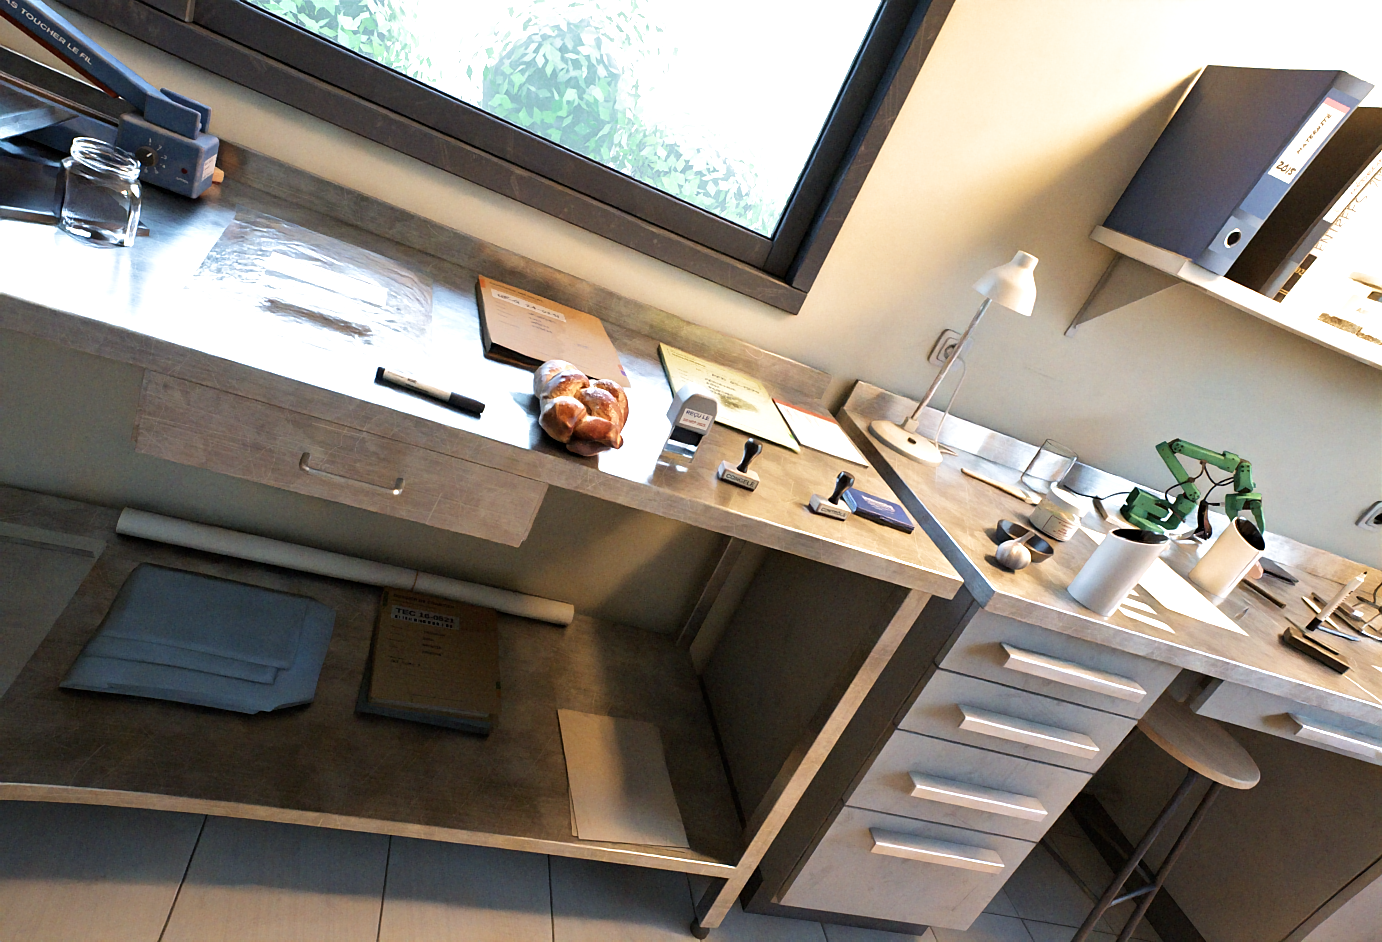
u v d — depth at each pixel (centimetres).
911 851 164.3
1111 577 146.2
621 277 175.2
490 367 129.6
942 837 169.6
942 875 175.4
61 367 165.0
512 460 111.6
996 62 168.9
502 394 122.9
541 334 145.9
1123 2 168.3
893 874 172.4
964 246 185.7
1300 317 175.9
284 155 154.4
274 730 146.8
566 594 210.6
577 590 210.6
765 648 200.9
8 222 105.8
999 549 147.9
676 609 219.1
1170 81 177.2
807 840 167.0
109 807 147.1
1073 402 210.4
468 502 114.3
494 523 116.6
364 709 158.1
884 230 180.7
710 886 169.3
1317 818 209.5
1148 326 203.9
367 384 108.2
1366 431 231.1
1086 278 194.8
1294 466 232.9
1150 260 172.6
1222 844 225.3
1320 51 180.5
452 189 161.7
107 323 95.5
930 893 177.6
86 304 97.0
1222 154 166.6
